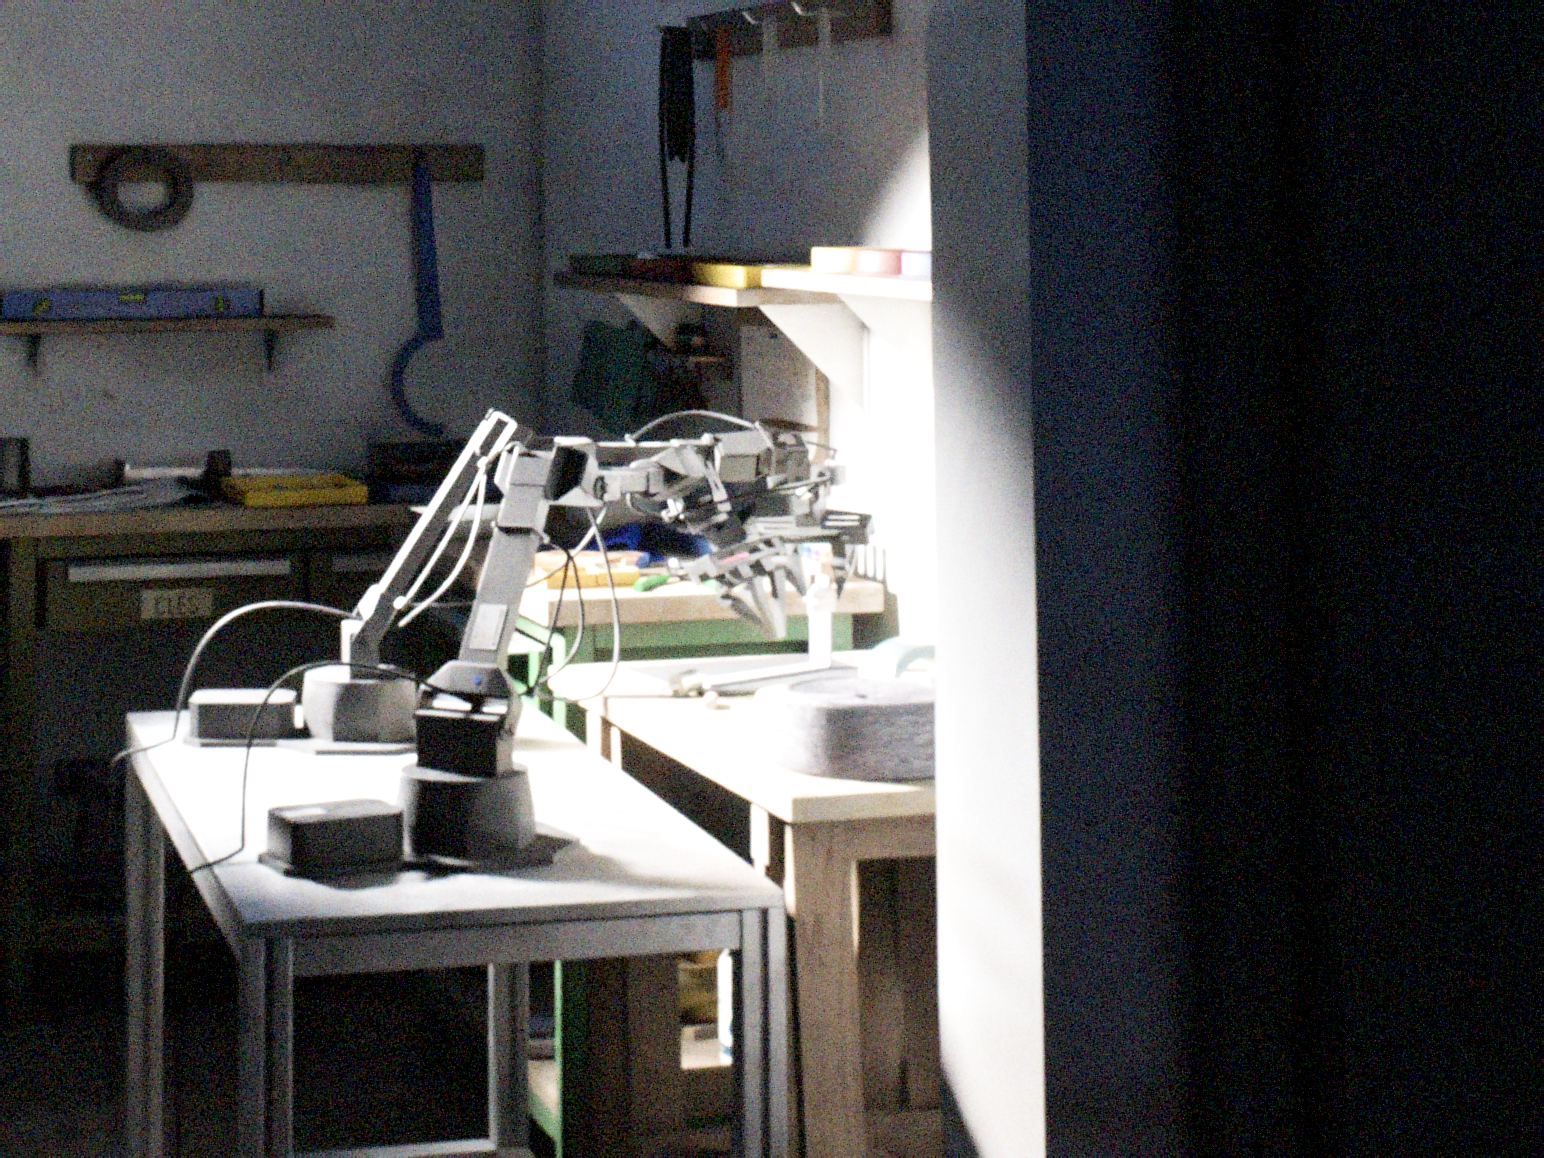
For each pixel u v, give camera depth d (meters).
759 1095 2.689
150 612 4.716
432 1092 4.313
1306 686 2.518
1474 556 2.423
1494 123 2.459
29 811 4.662
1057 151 2.438
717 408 4.501
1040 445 2.416
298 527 4.776
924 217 3.770
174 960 5.054
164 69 5.264
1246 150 2.445
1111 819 2.409
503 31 5.434
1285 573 2.521
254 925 2.601
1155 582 2.434
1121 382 2.439
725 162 4.485
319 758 3.343
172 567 4.696
